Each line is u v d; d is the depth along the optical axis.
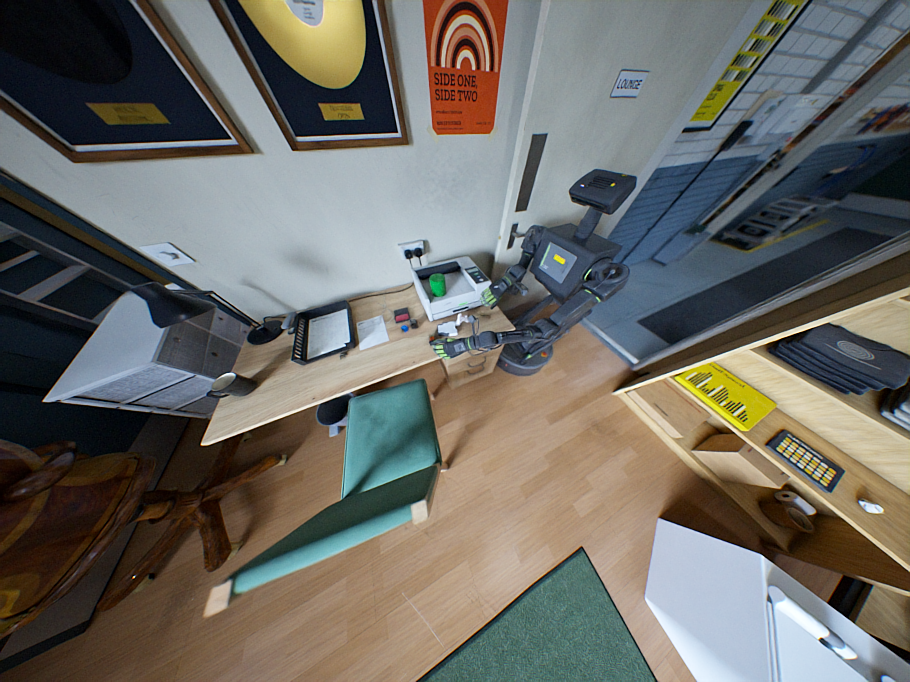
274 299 0.950
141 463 0.758
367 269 1.028
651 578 0.838
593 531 0.947
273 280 0.880
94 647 0.754
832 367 0.618
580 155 0.863
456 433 1.247
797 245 2.927
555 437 1.225
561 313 0.701
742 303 2.050
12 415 0.783
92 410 0.964
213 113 0.497
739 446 0.937
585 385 1.457
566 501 1.022
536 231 0.852
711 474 1.018
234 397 0.719
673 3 0.595
